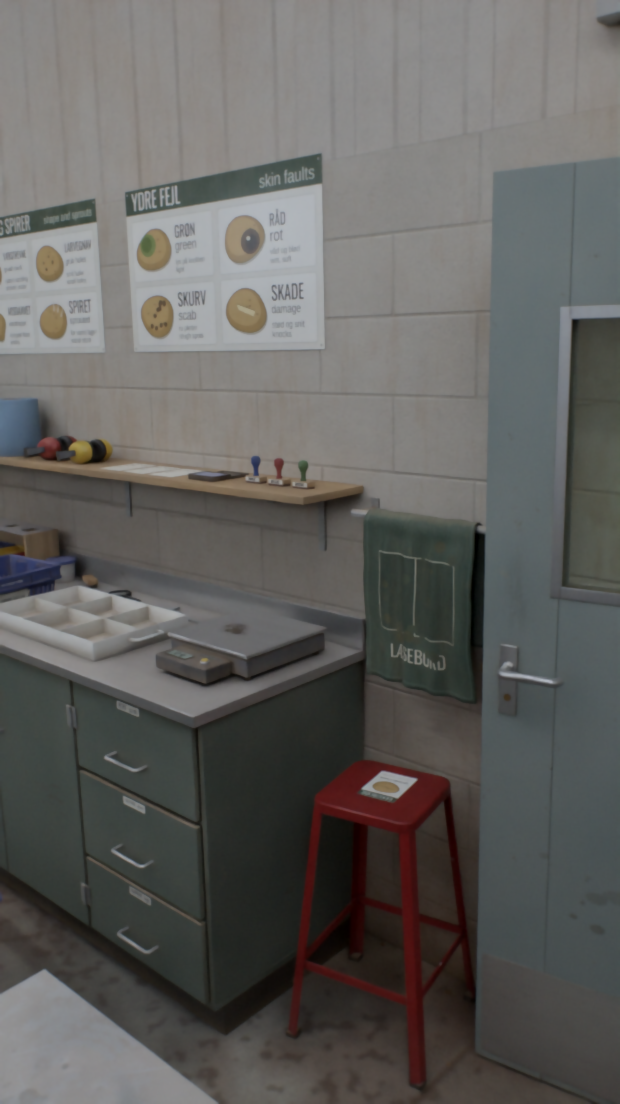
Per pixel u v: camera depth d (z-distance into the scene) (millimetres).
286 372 2661
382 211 2346
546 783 2083
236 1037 2413
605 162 1770
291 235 2557
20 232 3429
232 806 2323
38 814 2790
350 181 2396
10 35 3268
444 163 2205
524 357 1925
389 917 2759
